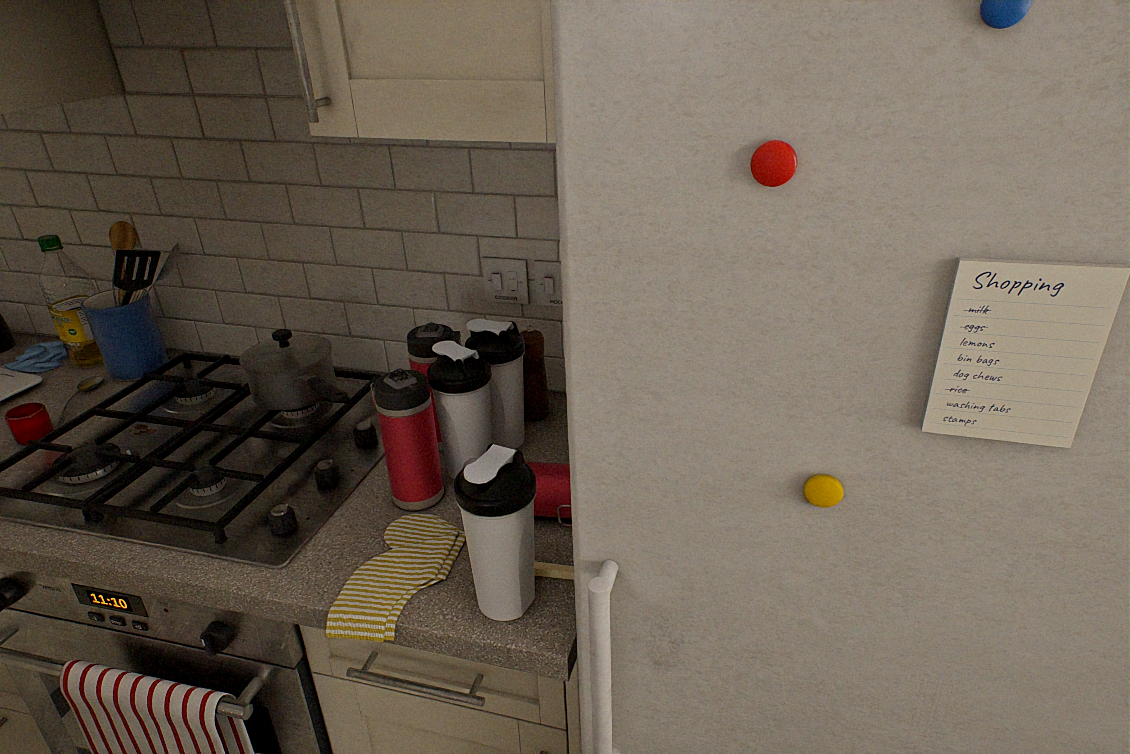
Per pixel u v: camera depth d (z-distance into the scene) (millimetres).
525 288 1379
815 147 560
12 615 1247
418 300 1470
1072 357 571
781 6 525
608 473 753
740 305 633
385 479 1246
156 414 1450
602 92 584
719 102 564
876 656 765
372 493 1214
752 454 696
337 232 1449
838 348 626
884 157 551
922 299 590
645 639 846
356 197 1403
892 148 546
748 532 739
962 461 643
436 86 926
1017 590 686
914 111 532
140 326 1557
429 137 959
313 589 1029
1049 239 546
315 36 940
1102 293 546
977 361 592
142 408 1473
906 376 622
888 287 592
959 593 704
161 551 1111
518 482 882
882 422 646
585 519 789
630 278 649
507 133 928
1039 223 543
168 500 1149
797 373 647
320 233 1461
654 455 727
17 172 1599
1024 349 578
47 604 1203
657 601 815
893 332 608
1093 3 480
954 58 512
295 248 1493
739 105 561
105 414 1404
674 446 716
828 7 518
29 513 1194
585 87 586
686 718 887
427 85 928
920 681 764
